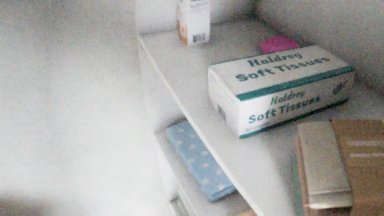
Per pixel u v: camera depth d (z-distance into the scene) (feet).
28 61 1.953
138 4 2.202
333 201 0.931
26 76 1.981
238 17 2.905
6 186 2.110
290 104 1.555
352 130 1.225
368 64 2.054
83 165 2.675
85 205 2.854
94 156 2.732
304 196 0.999
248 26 2.779
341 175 1.010
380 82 2.008
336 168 1.038
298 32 2.553
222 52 2.242
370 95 2.000
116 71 2.566
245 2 2.878
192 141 2.632
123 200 3.205
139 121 2.955
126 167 3.062
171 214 3.500
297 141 1.243
